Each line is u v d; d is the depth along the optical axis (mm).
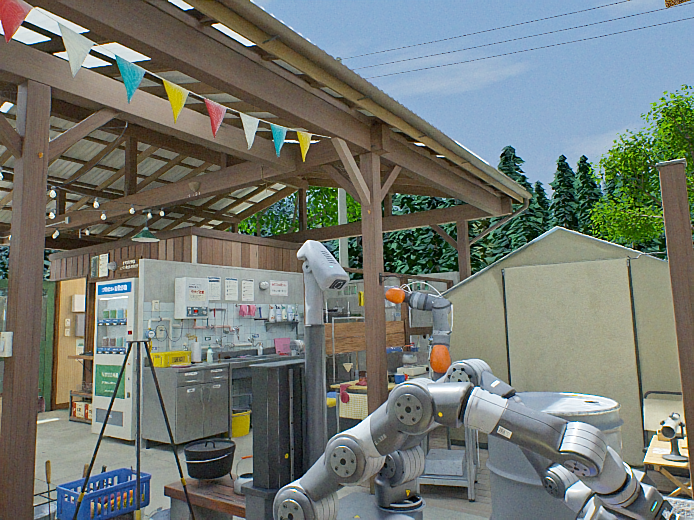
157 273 5692
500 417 813
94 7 2163
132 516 2498
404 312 5610
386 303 5291
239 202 9001
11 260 2590
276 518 974
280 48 2811
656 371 4143
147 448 5327
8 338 2492
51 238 8358
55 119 5898
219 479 2675
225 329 6424
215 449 2609
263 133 5540
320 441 1210
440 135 4278
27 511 2470
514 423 802
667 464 2863
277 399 1195
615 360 4303
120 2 2268
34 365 2554
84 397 7354
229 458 2604
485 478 4019
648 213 19804
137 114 3167
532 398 2750
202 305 5894
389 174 4244
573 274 4550
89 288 7515
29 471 2493
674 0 537
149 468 4597
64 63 2818
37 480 4327
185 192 5275
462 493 3691
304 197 8587
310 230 8381
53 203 7750
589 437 761
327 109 3522
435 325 3868
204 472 2531
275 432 1185
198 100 4903
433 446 5065
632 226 20435
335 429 4645
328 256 1263
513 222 47793
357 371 7457
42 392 7847
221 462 2561
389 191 7605
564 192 46504
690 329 2685
